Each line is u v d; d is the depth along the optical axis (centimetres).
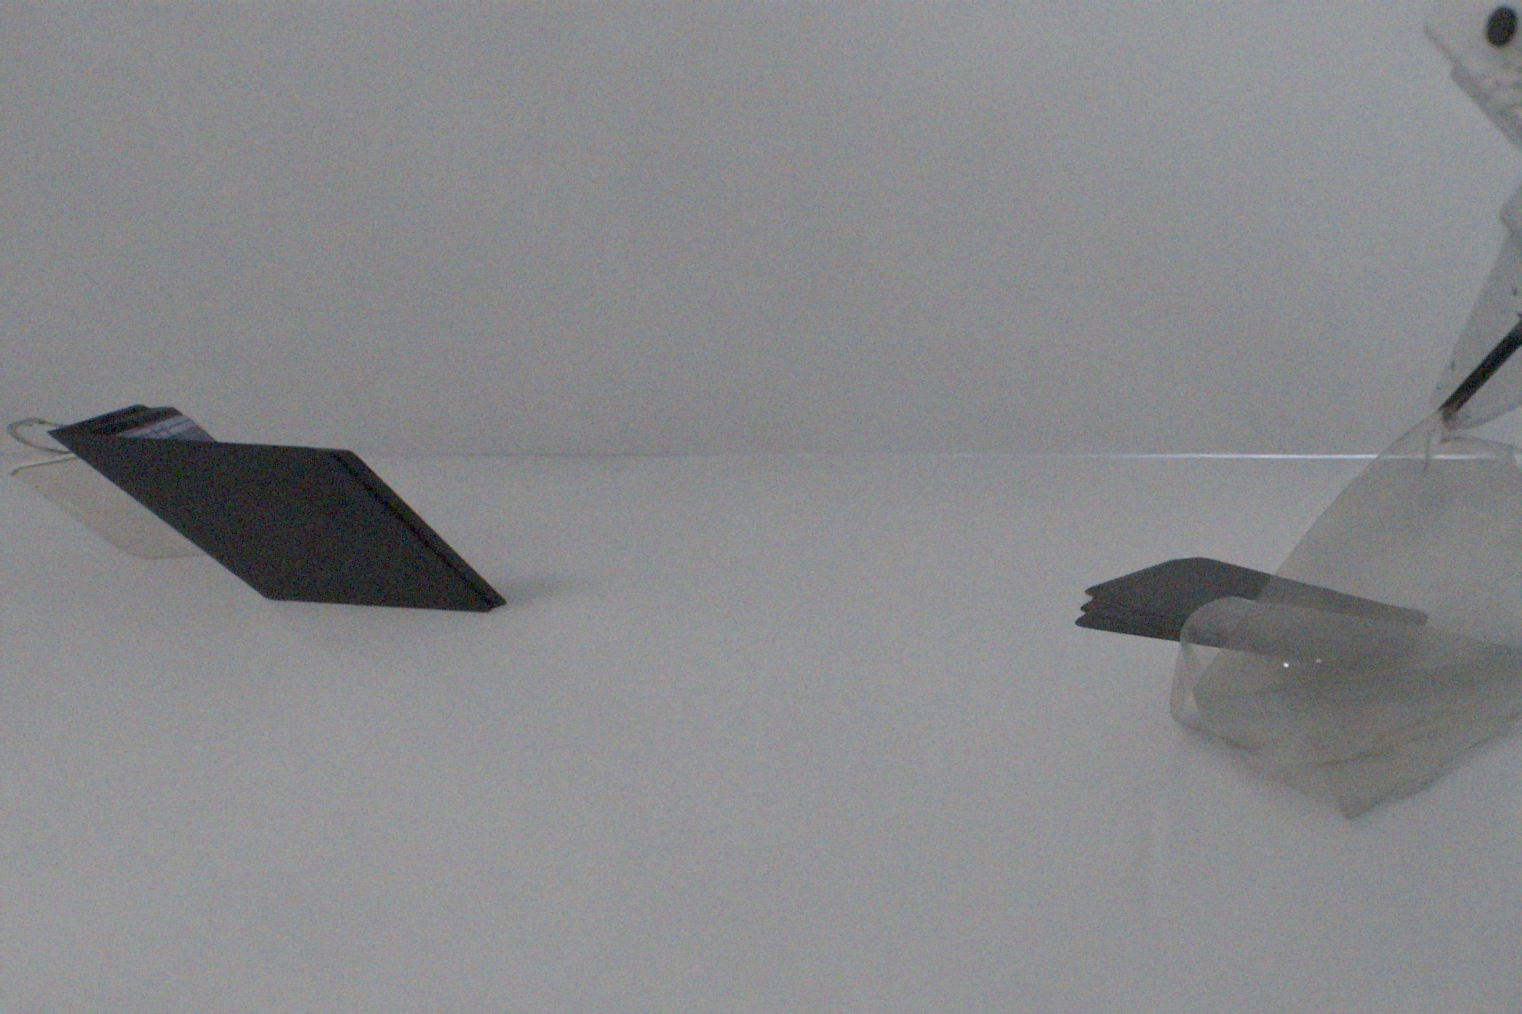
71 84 36.6
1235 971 13.9
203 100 38.0
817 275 49.3
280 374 46.3
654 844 16.3
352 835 16.1
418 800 17.3
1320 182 52.5
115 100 37.3
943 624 28.3
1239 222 53.0
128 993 12.4
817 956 13.7
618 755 19.3
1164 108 47.5
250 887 14.6
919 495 47.0
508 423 51.0
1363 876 16.4
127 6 35.4
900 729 21.2
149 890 14.4
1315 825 18.0
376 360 47.0
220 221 41.1
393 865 15.4
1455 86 50.4
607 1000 12.7
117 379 44.7
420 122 40.3
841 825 17.2
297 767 18.2
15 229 39.5
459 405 49.6
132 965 12.9
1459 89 50.6
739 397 53.3
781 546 36.1
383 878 15.0
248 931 13.7
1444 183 54.4
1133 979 13.6
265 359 45.6
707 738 20.3
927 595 31.0
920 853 16.4
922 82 43.9
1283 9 45.5
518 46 39.2
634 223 45.3
